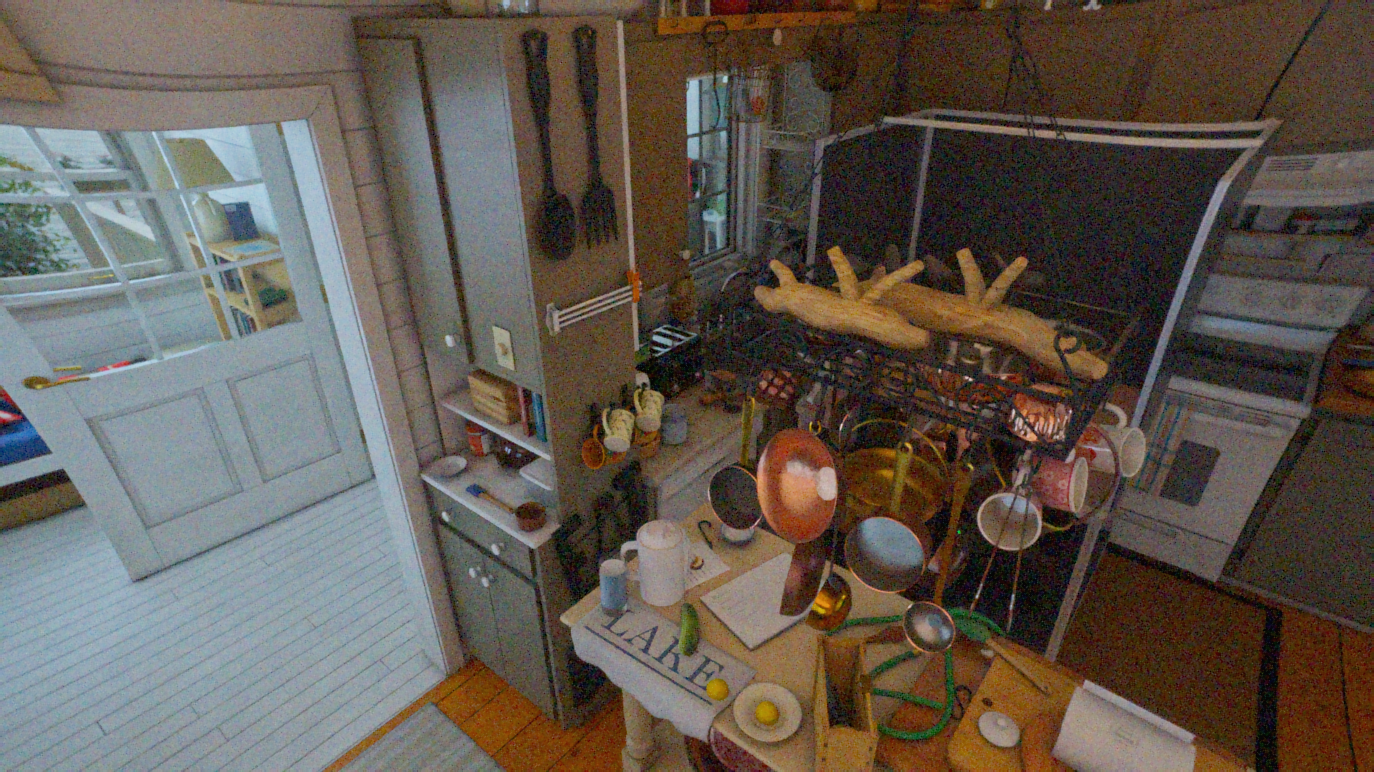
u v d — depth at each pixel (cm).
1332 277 303.5
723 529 205.3
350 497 374.5
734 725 152.0
